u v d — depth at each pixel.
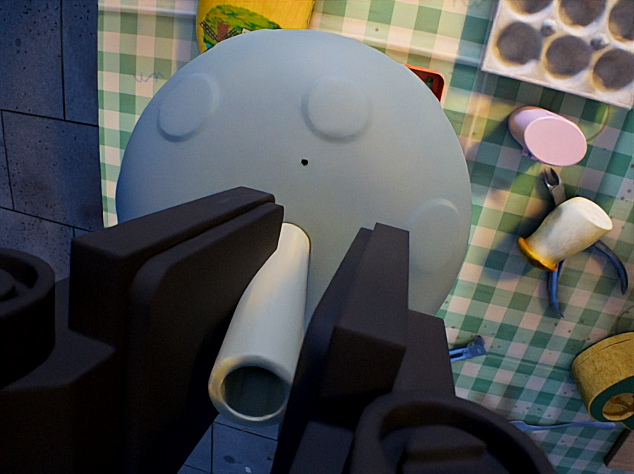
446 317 0.548
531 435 0.604
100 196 1.442
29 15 1.215
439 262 0.093
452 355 0.570
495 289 0.518
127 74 0.495
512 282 0.510
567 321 0.516
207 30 0.399
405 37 0.422
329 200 0.084
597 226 0.388
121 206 0.095
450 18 0.406
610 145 0.422
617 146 0.420
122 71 0.495
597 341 0.519
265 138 0.082
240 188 0.064
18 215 1.561
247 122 0.082
